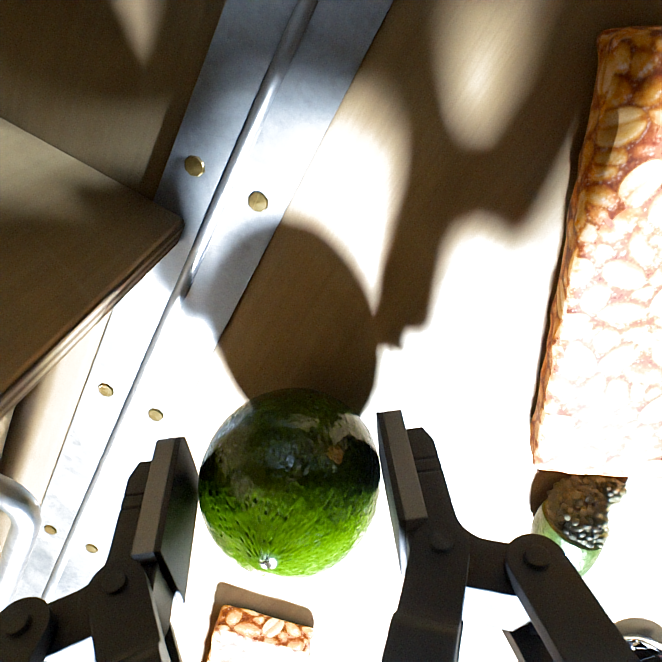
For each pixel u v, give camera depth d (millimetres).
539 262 156
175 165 156
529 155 142
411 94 139
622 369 152
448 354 175
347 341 178
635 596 217
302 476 144
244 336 183
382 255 162
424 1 129
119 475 224
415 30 132
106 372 198
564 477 193
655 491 190
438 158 146
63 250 129
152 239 149
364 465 155
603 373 154
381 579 235
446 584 115
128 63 145
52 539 253
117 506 234
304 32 135
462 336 171
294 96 142
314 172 152
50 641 117
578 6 125
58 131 157
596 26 126
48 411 214
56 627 119
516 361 173
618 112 121
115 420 209
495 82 135
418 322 171
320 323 176
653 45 114
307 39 135
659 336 146
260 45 138
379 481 162
